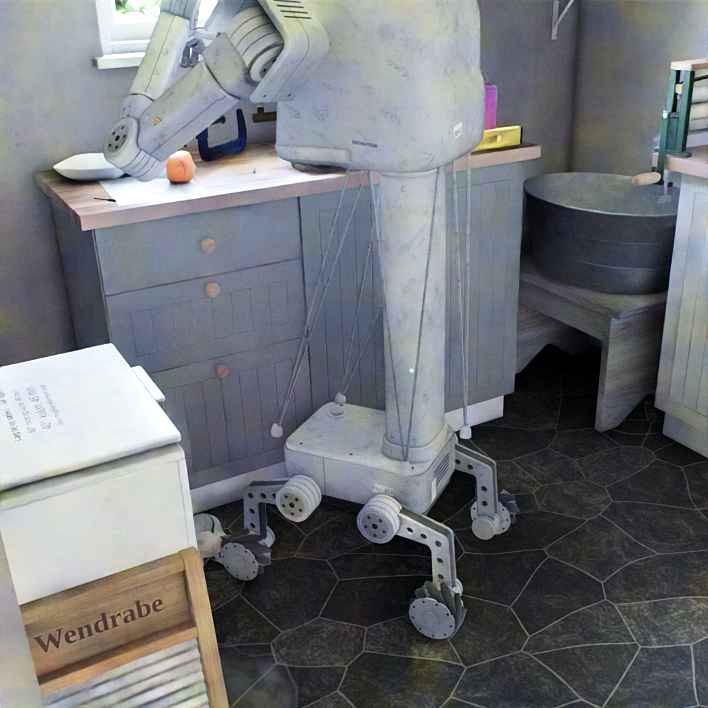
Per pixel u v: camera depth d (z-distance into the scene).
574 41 2.980
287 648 1.846
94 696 1.231
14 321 2.385
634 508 2.274
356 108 1.531
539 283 2.725
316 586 2.030
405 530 1.844
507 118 2.955
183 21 1.675
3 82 2.166
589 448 2.566
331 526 2.250
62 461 1.169
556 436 2.639
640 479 2.401
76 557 1.196
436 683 1.740
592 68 2.955
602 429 2.648
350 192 2.151
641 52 2.753
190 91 1.512
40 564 1.173
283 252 2.118
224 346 2.129
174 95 1.540
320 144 1.597
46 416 1.293
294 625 1.911
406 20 1.440
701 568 2.039
